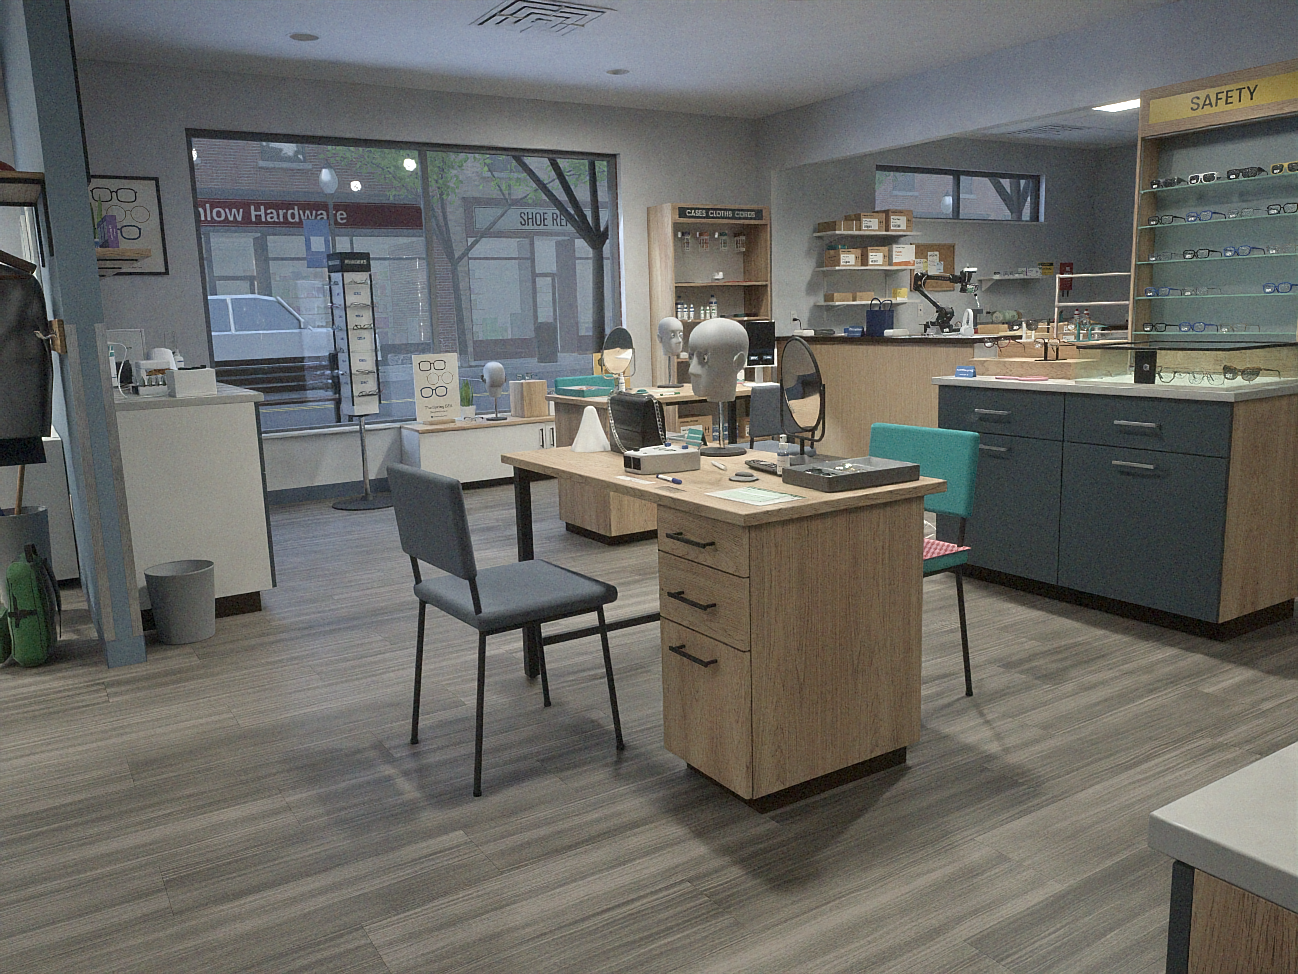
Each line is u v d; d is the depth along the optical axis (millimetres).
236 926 2070
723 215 8005
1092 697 3109
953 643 3637
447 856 2312
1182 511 3558
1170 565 3619
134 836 2448
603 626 2770
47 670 3655
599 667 3506
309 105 6587
